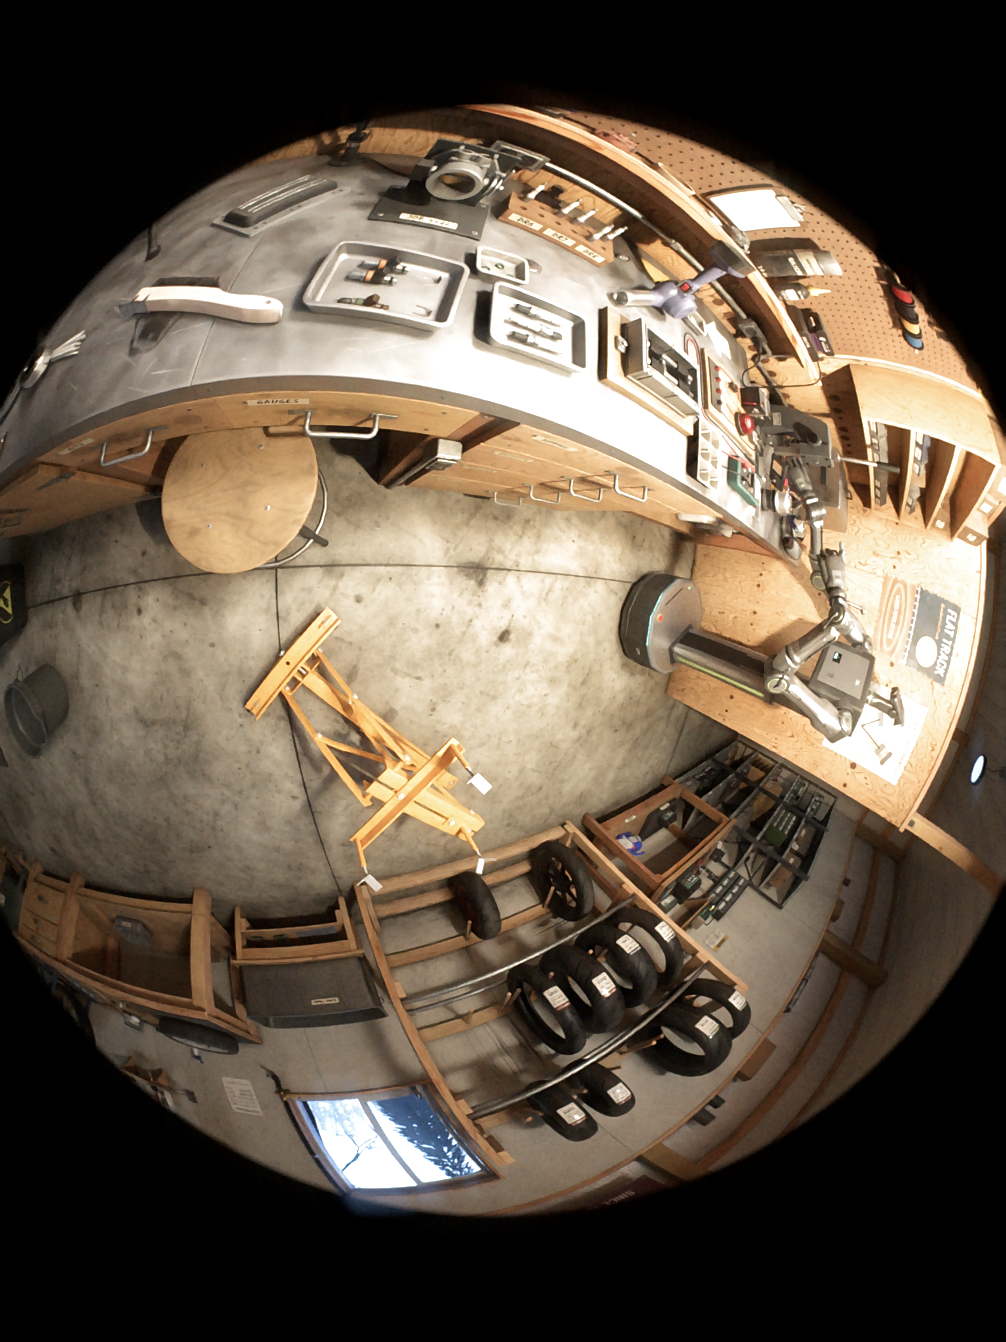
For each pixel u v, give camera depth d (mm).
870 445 405
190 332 120
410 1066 810
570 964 1176
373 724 996
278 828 1286
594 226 224
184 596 835
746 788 3333
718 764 3298
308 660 1156
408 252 173
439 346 276
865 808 2250
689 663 1708
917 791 627
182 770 975
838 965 857
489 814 1913
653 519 1467
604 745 2226
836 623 584
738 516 673
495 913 1576
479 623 1456
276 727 1163
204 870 1112
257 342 179
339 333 220
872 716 992
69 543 442
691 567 2086
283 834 1308
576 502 1031
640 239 246
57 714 475
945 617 516
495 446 531
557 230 200
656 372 353
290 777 1252
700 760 3426
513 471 710
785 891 1832
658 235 212
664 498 703
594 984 1031
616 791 2572
